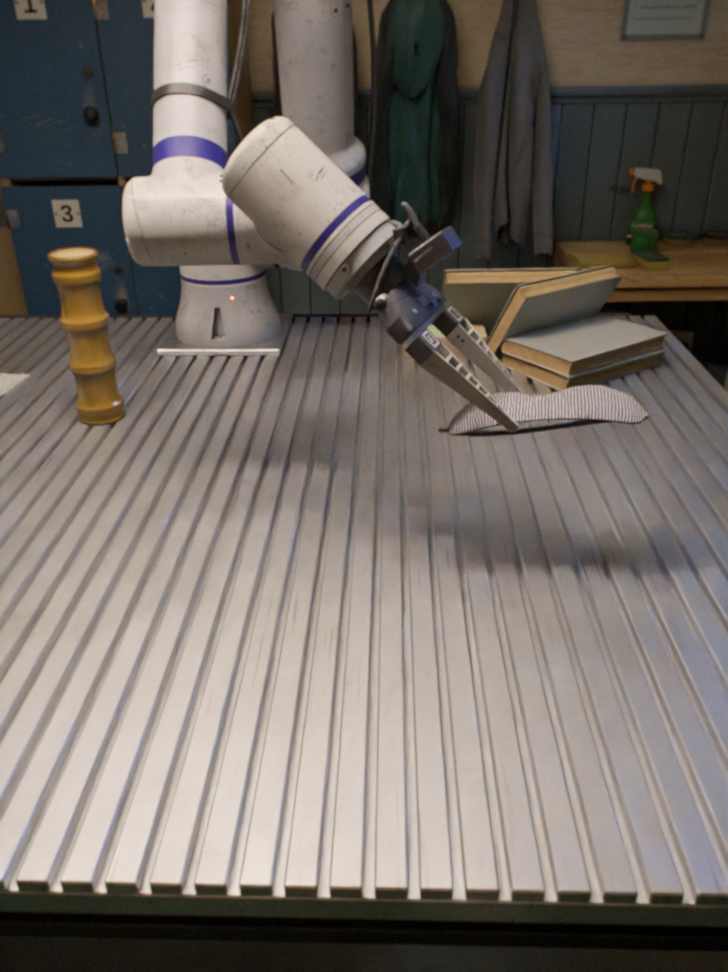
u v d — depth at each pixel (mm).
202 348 1502
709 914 561
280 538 950
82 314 1159
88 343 1180
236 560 933
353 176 1373
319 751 666
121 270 2232
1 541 960
